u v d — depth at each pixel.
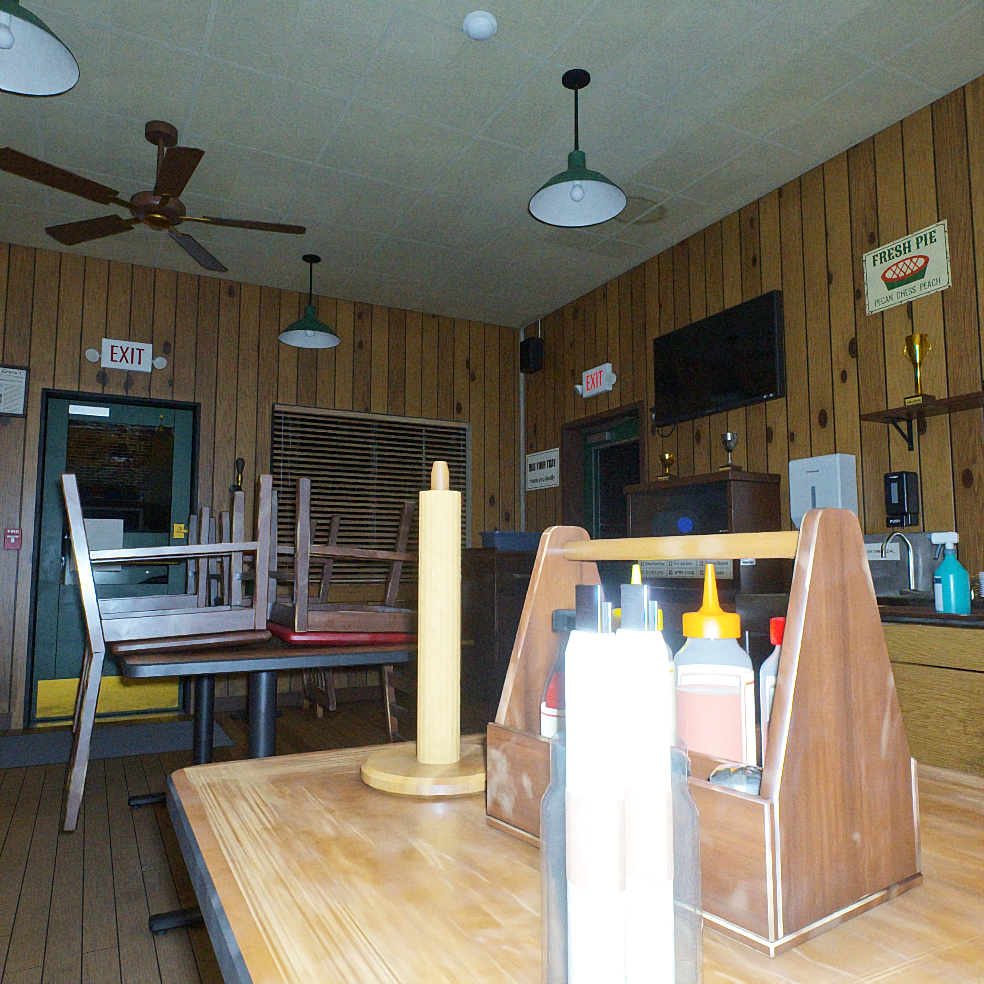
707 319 4.371
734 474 3.776
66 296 4.911
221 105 3.366
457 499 0.808
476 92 3.275
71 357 4.896
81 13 2.808
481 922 0.466
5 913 2.139
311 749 4.072
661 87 3.240
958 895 0.505
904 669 2.703
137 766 3.723
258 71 3.133
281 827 0.637
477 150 3.729
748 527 3.804
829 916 0.457
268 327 5.500
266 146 3.693
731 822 0.447
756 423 4.151
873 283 3.556
